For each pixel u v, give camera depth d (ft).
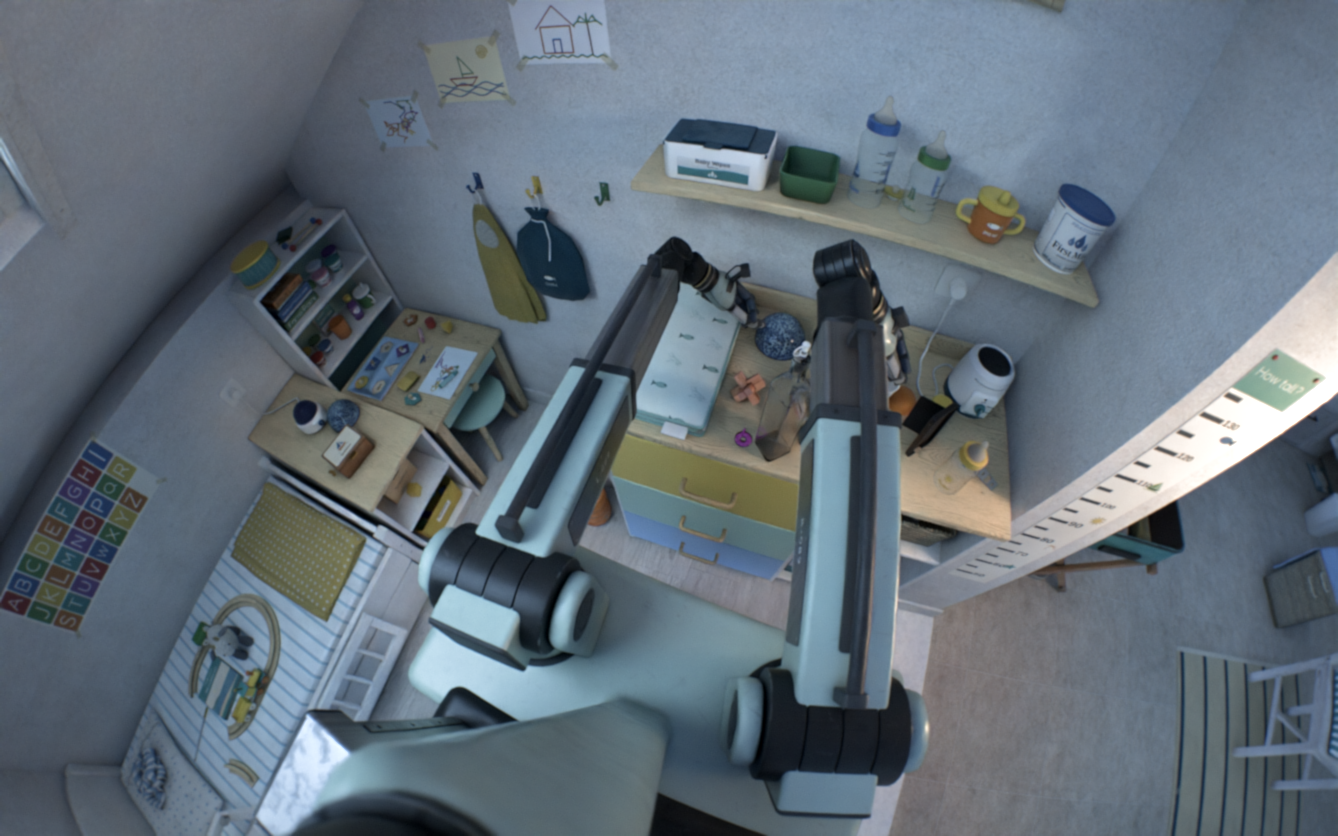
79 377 2.660
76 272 1.756
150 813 2.476
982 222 2.105
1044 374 2.662
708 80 2.407
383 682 4.240
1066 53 1.445
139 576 3.446
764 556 4.343
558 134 3.072
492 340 5.389
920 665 4.486
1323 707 1.824
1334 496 3.525
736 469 3.050
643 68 2.468
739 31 2.099
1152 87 1.304
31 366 1.757
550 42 2.472
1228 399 1.217
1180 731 3.253
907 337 3.310
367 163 3.887
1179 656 3.772
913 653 4.572
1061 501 2.284
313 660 3.751
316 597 4.040
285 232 4.360
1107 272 2.044
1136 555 3.146
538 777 0.376
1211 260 1.217
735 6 1.988
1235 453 1.366
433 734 1.263
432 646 1.751
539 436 1.724
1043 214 2.164
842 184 2.505
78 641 2.691
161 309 3.829
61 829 1.671
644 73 2.495
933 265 2.822
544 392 6.579
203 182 2.694
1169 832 2.608
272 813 0.724
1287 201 0.774
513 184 3.611
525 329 5.403
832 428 1.369
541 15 2.325
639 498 4.205
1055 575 4.775
